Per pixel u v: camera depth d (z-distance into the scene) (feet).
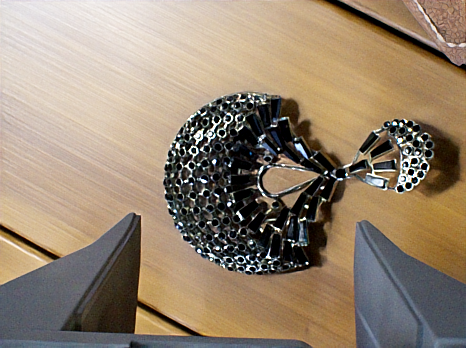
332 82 1.071
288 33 1.072
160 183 1.127
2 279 1.185
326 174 1.076
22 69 1.139
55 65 1.131
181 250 1.134
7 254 1.179
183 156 1.092
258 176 1.097
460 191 1.061
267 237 1.081
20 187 1.162
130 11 1.103
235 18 1.081
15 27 1.133
